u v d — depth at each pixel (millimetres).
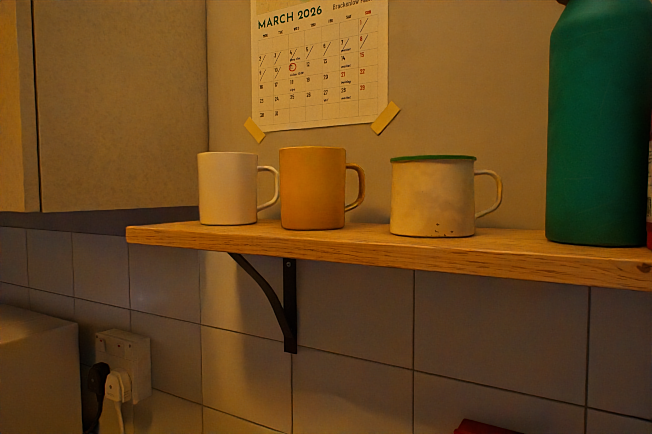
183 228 561
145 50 682
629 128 357
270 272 734
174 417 877
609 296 491
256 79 733
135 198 675
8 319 974
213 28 778
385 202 629
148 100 689
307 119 687
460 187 440
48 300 1095
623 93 356
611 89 358
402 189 455
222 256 787
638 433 484
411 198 446
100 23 621
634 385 484
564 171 384
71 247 1031
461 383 581
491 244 390
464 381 581
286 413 733
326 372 688
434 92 585
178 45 734
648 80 358
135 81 669
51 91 568
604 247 367
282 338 728
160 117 709
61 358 919
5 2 544
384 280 629
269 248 471
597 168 365
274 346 738
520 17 528
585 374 508
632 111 356
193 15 759
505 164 545
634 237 363
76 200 599
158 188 709
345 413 674
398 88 610
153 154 699
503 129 544
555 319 520
